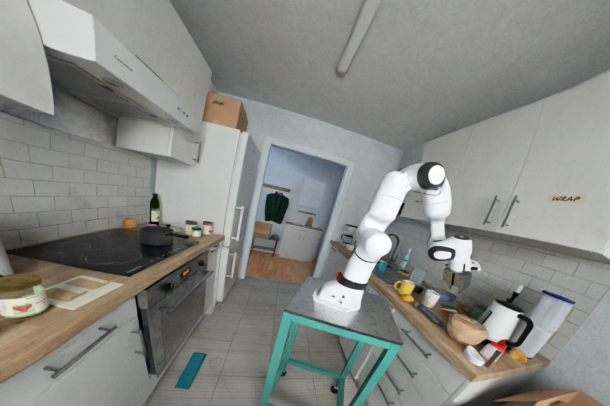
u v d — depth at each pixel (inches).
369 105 59.17
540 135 24.73
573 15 20.03
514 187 28.93
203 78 38.77
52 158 23.32
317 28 32.81
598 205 17.54
